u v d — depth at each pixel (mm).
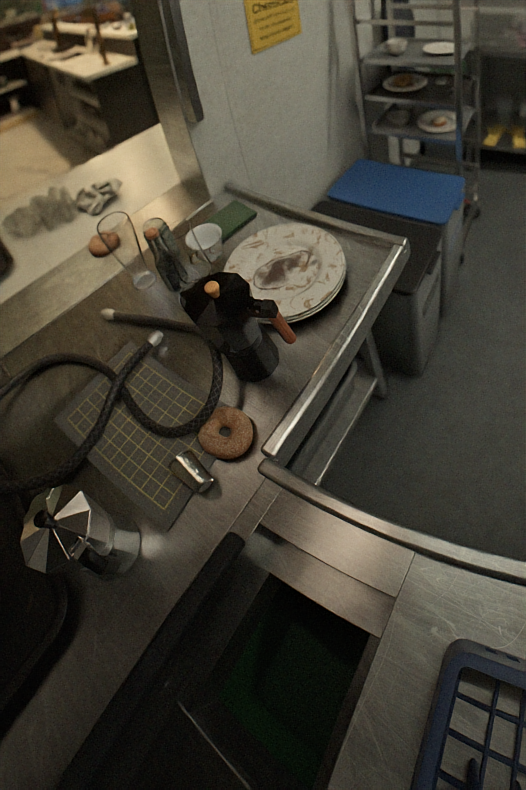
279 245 742
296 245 746
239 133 1049
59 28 3221
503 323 1291
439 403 968
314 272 670
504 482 646
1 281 479
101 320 487
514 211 1999
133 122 2464
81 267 605
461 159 1471
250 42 1089
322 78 1469
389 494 638
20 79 3316
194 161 903
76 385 334
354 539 207
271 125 1187
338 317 584
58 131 3036
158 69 855
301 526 218
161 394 374
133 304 549
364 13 1781
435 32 2844
